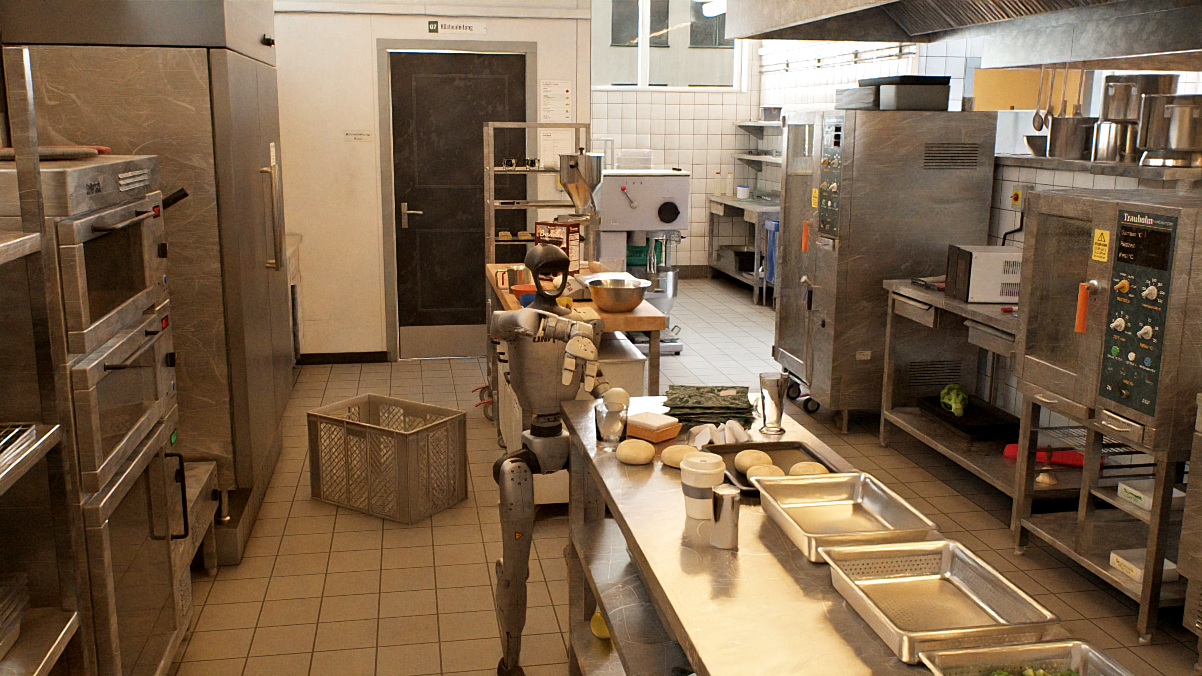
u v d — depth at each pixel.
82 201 2.303
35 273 2.121
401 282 7.289
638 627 2.431
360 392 6.517
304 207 7.020
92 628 2.408
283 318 5.023
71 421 2.307
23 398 2.280
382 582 3.856
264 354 4.336
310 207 7.027
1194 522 3.159
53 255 2.232
